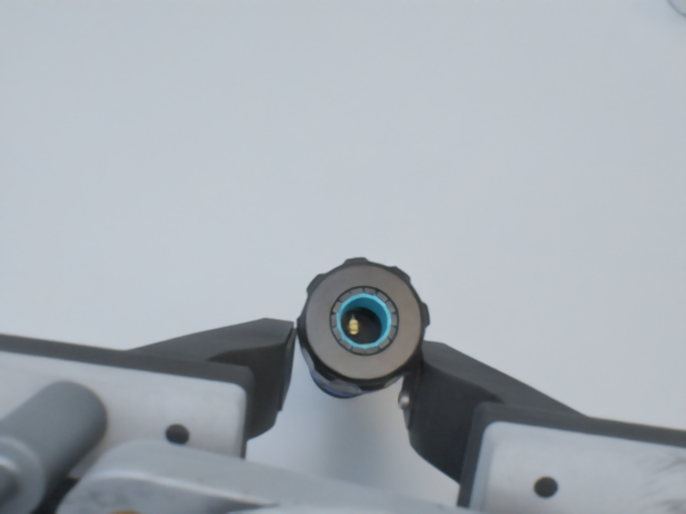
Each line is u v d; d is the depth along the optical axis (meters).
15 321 0.226
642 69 0.276
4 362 0.062
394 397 0.223
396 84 0.268
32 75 0.261
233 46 0.271
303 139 0.257
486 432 0.064
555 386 0.227
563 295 0.239
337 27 0.277
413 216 0.247
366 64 0.271
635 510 0.061
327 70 0.269
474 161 0.257
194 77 0.264
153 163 0.250
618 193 0.255
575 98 0.269
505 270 0.241
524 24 0.282
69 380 0.060
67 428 0.054
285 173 0.251
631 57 0.278
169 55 0.267
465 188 0.252
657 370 0.230
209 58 0.268
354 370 0.105
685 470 0.060
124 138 0.253
